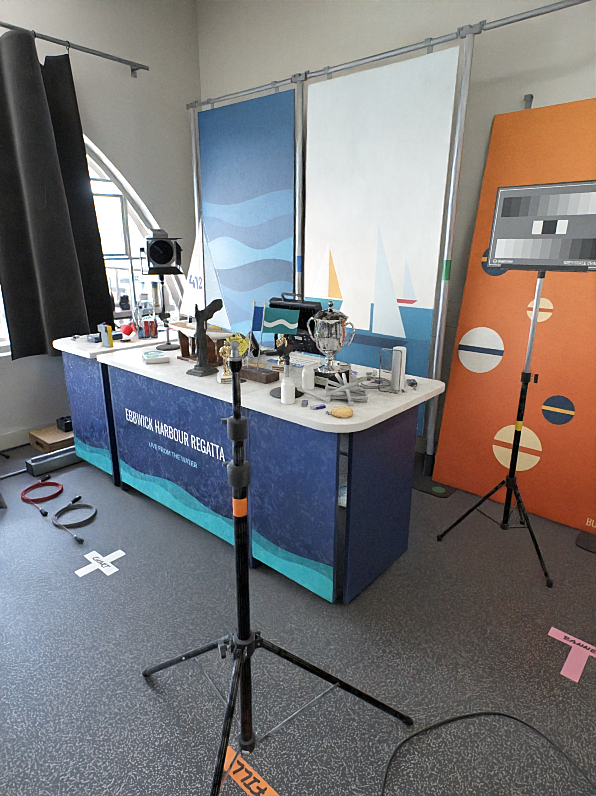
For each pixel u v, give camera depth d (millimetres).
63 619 1804
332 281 3037
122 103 3377
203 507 2199
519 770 1310
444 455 2768
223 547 2213
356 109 2701
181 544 2235
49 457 2918
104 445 2712
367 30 2842
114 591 1942
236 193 3416
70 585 1976
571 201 1778
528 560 2141
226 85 3616
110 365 2471
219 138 3414
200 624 1776
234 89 3575
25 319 3099
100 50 3214
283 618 1804
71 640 1711
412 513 2494
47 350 3174
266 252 3346
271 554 1950
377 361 2942
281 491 1828
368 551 1866
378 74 2581
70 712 1458
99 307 3397
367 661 1626
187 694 1510
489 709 1471
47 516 2461
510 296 2489
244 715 1203
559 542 2271
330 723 1423
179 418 2170
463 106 2323
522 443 2497
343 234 2916
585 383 2303
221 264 3666
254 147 3226
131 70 3378
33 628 1765
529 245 1885
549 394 2403
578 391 2323
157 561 2118
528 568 2090
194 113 3520
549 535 2323
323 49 3047
